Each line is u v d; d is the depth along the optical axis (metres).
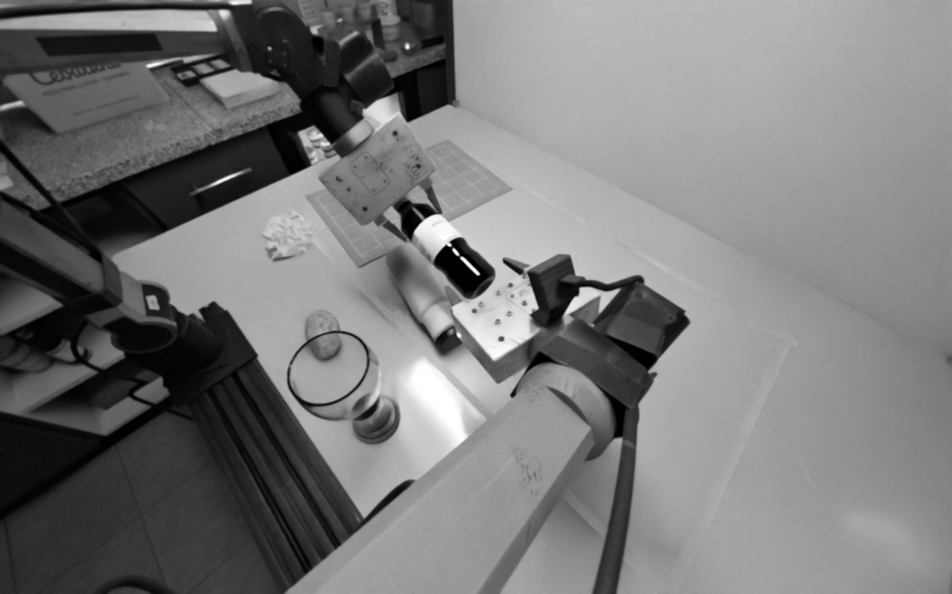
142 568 1.051
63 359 1.002
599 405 0.159
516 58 0.861
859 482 0.480
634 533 0.442
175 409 1.336
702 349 0.600
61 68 0.256
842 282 0.645
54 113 0.802
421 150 0.430
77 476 1.196
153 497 1.161
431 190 0.469
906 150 0.495
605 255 0.730
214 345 0.527
